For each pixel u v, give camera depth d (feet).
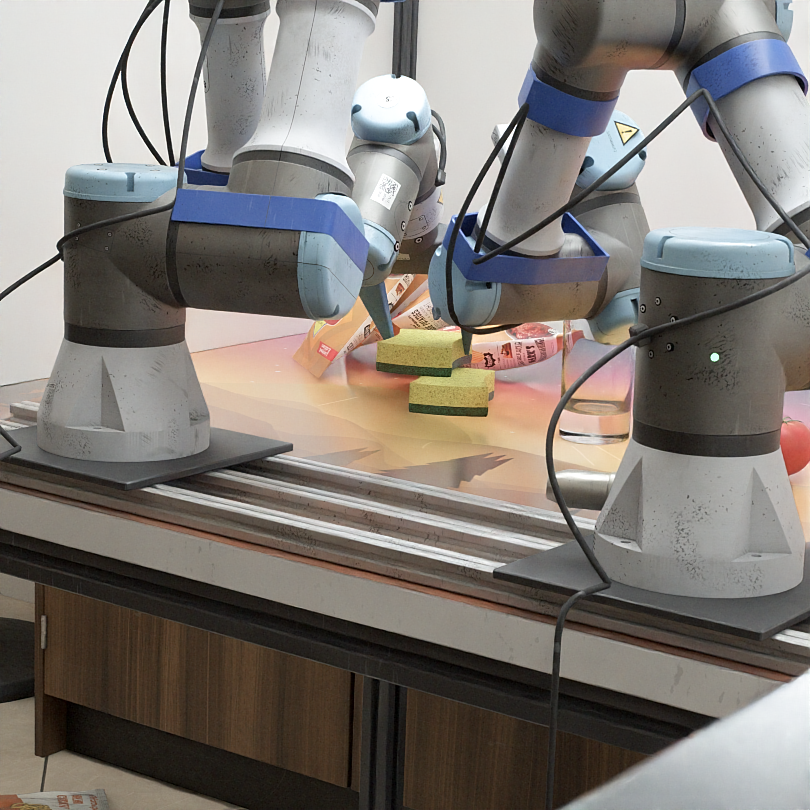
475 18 7.309
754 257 3.917
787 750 0.703
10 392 6.092
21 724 10.833
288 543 4.493
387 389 6.348
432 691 4.303
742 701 3.826
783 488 4.056
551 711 3.883
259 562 4.498
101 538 4.782
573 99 4.458
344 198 4.801
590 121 4.499
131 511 4.767
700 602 3.942
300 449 5.493
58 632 10.181
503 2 7.230
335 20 4.925
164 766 10.117
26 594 12.922
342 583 4.365
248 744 9.548
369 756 7.875
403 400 6.190
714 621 3.831
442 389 5.979
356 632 4.404
